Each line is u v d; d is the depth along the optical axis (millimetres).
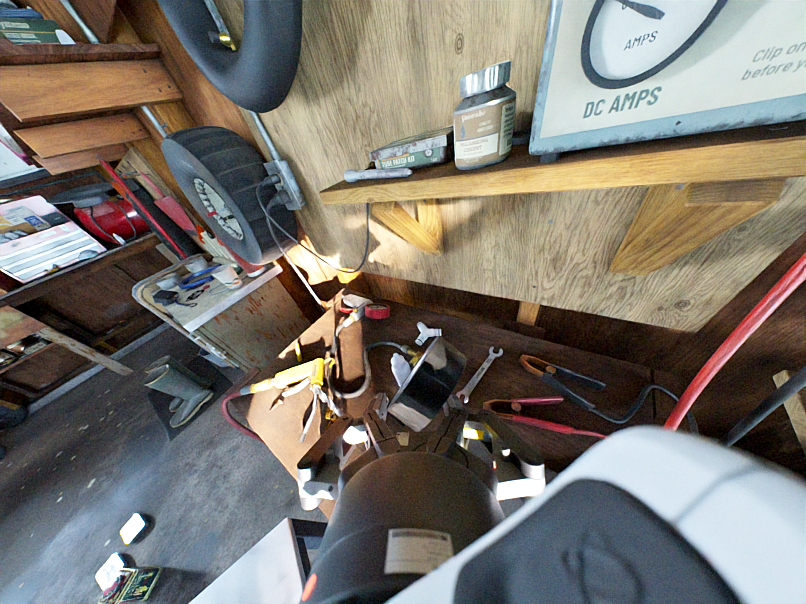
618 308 345
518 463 116
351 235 588
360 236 571
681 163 132
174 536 1032
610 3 111
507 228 357
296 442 397
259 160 584
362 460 124
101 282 2223
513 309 579
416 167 273
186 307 949
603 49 120
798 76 100
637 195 254
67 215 1980
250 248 685
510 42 231
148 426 1565
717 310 282
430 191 230
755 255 236
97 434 1628
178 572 932
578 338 531
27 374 2023
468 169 213
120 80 636
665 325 325
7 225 1653
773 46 99
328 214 583
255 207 578
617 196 263
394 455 90
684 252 209
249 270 990
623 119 135
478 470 111
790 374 284
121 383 2023
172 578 923
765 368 373
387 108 336
